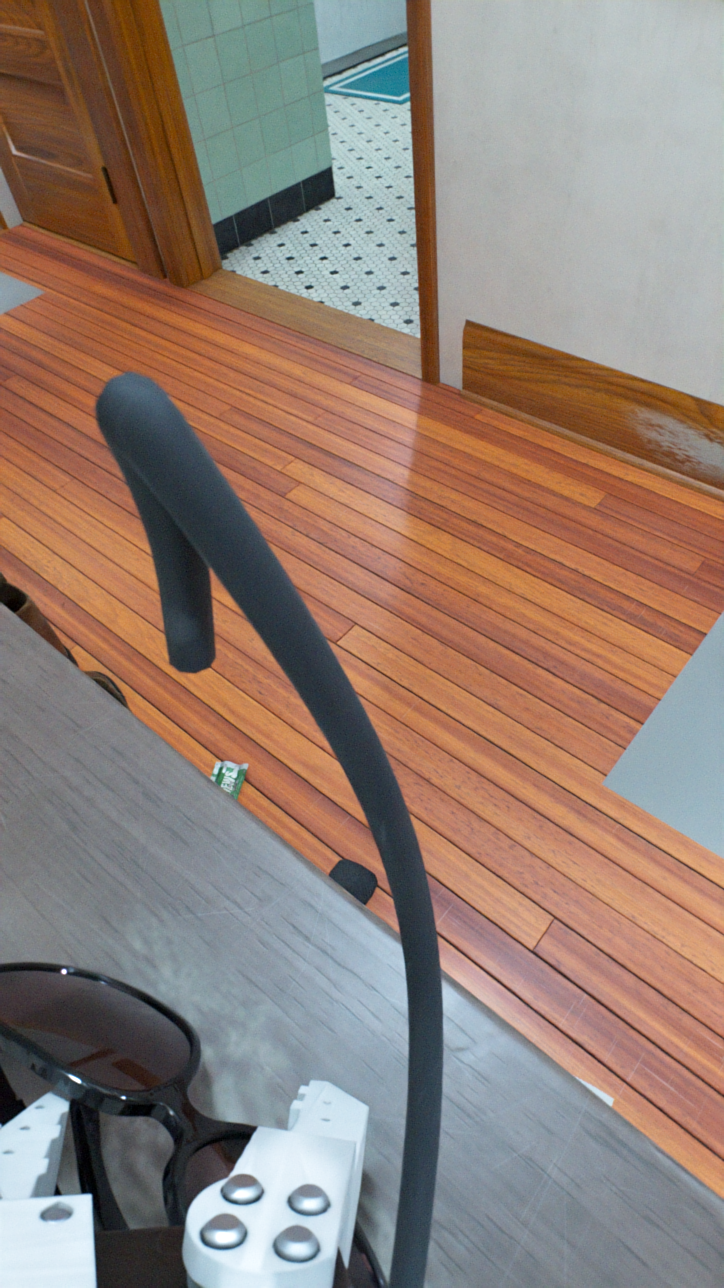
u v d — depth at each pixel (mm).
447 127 1398
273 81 2241
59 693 290
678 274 1294
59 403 1895
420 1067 73
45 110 2199
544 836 1075
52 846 249
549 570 1408
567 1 1140
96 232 2415
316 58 2318
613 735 1173
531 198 1380
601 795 1110
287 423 1768
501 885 1034
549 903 1013
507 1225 178
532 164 1338
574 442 1645
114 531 1568
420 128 1414
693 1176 183
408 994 72
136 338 2081
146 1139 193
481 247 1516
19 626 315
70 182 2330
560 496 1539
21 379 1984
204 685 1290
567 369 1552
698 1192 180
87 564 1505
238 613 1392
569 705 1214
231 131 2210
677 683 1226
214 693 1278
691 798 1095
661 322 1369
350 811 1121
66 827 253
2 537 1577
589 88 1198
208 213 2198
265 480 1637
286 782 1160
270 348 1994
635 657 1267
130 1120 197
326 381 1872
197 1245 96
